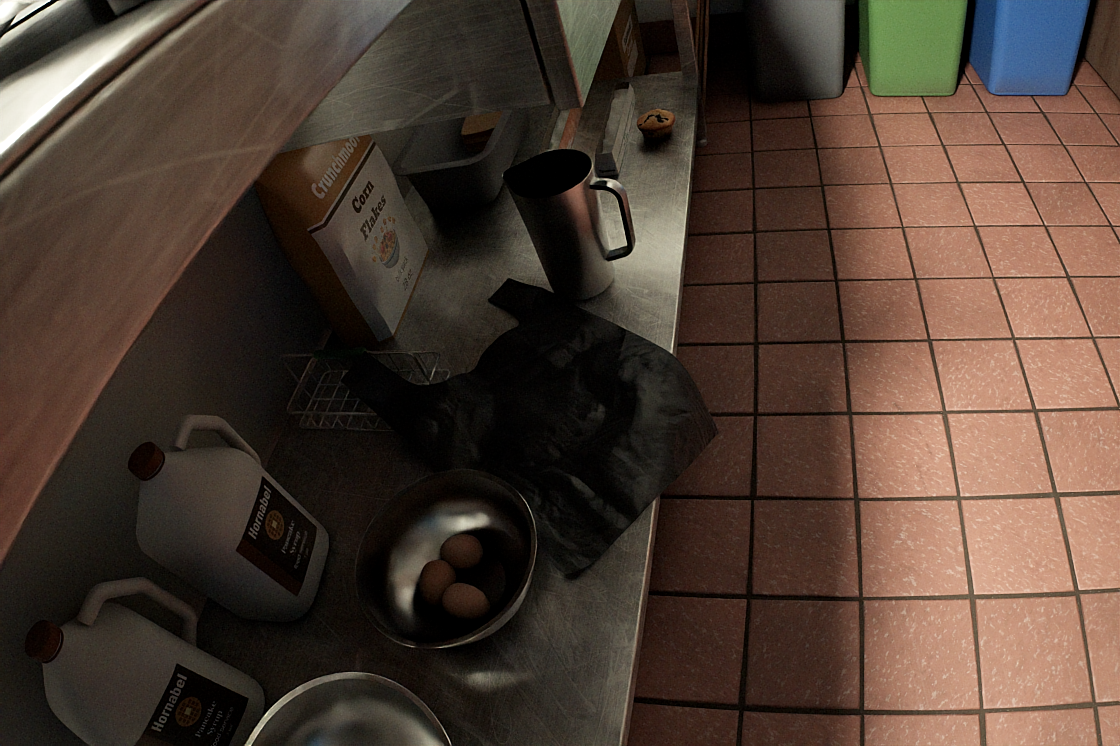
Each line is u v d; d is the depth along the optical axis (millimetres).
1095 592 761
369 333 1095
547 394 954
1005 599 795
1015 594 797
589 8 462
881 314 1168
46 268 94
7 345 87
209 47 127
